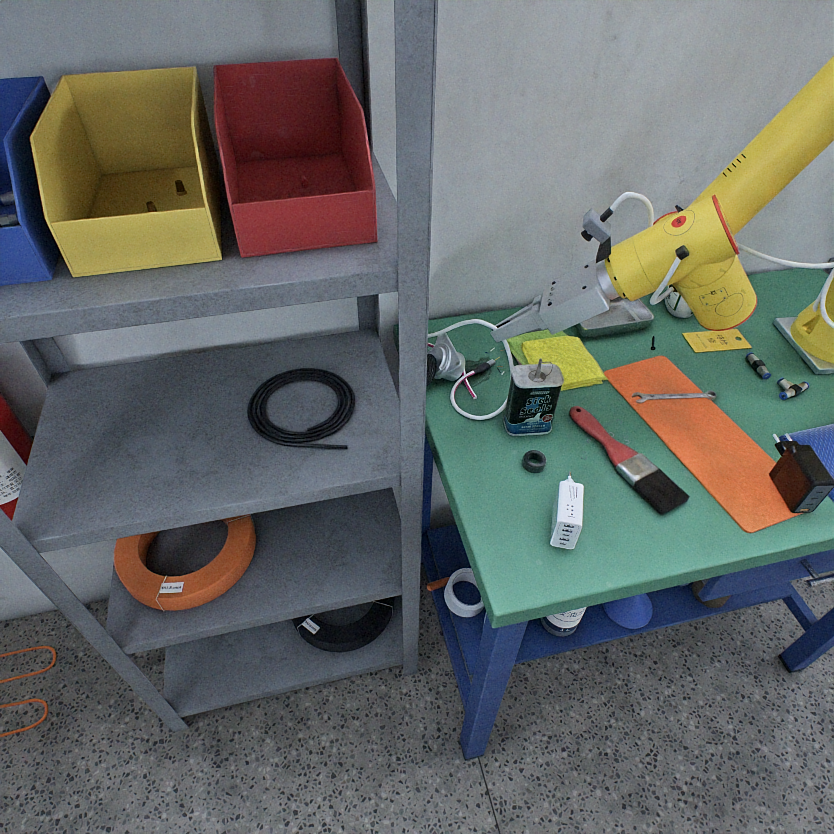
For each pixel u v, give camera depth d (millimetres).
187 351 1089
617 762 1332
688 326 1131
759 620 1565
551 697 1428
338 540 1205
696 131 1014
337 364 1049
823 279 1245
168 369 1037
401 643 1415
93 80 693
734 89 976
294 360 1056
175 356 1061
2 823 1246
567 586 757
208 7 736
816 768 1327
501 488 863
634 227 1126
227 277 613
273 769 1318
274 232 627
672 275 751
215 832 1237
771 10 899
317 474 879
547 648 1328
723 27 900
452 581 1373
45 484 863
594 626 1364
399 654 1396
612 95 935
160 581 1087
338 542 1202
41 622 1548
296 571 1156
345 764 1326
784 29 924
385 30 799
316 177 765
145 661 1480
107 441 921
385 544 1199
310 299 629
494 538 805
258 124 768
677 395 988
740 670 1475
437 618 1563
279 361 1053
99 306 579
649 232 754
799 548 807
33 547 803
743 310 803
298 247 645
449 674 1463
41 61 735
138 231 592
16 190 559
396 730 1375
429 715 1398
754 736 1371
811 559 976
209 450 910
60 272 617
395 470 885
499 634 847
